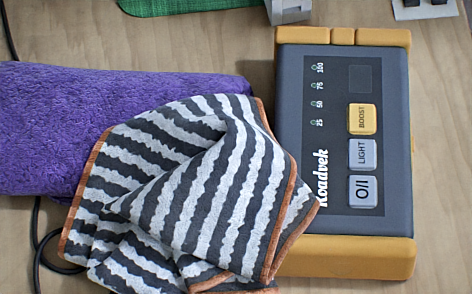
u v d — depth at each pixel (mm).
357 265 776
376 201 784
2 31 911
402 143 808
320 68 841
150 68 890
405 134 812
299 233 769
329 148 806
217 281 763
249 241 766
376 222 776
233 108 812
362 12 915
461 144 850
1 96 836
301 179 787
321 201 784
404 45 853
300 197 779
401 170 796
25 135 818
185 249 762
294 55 848
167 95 835
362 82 834
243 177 771
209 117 780
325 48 851
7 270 803
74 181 809
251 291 765
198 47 900
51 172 809
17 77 846
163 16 916
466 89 875
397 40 853
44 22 915
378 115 820
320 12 916
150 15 915
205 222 766
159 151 793
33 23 915
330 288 792
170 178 768
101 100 827
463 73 883
